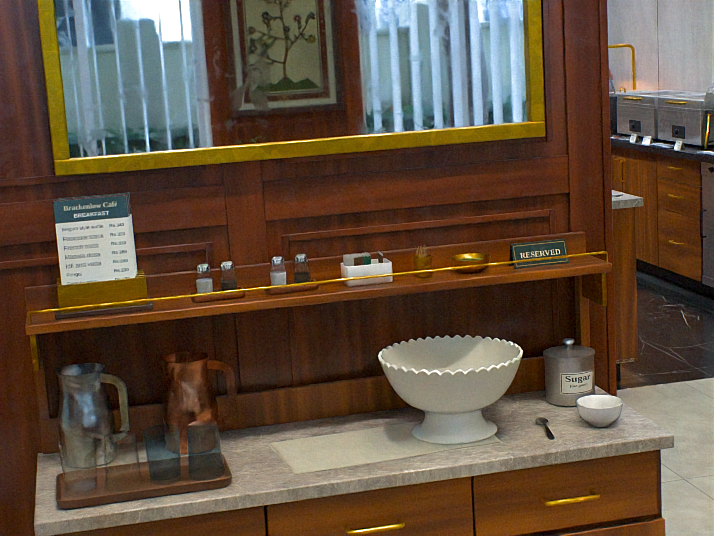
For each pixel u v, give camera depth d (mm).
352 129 2842
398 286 2752
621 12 10261
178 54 2728
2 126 2694
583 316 3015
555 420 2803
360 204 2889
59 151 2691
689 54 9224
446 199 2933
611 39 10498
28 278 2759
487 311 3013
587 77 2961
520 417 2839
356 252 2916
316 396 2906
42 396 2757
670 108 8333
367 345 2960
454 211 2953
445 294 2982
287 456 2667
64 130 2686
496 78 2897
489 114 2908
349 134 2842
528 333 3046
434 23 2844
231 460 2672
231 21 2742
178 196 2793
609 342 3083
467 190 2941
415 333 2982
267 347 2896
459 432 2695
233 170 2811
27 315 2687
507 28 2884
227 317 2873
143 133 2740
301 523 2529
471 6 2856
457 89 2881
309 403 2905
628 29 10167
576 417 2815
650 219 8485
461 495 2597
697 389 6034
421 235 2945
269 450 2721
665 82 9635
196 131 2764
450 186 2930
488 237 2983
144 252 2801
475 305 3004
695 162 7794
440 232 2954
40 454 2789
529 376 3018
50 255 2762
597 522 2679
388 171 2891
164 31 2714
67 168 2700
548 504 2607
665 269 8518
